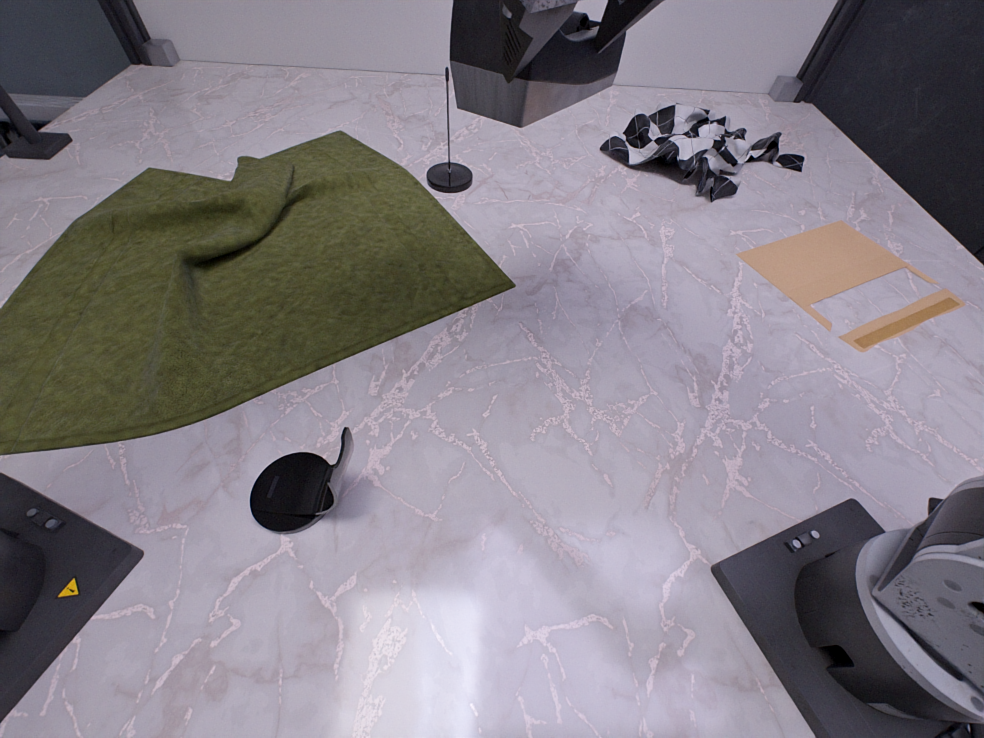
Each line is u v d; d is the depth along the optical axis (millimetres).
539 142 729
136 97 763
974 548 190
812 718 266
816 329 487
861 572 253
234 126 714
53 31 1119
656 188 656
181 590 301
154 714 260
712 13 802
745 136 780
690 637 297
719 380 436
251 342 433
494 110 269
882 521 354
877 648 239
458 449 376
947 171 1194
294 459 356
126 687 267
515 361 439
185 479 349
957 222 1323
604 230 584
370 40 843
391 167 649
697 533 341
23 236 521
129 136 679
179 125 708
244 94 791
